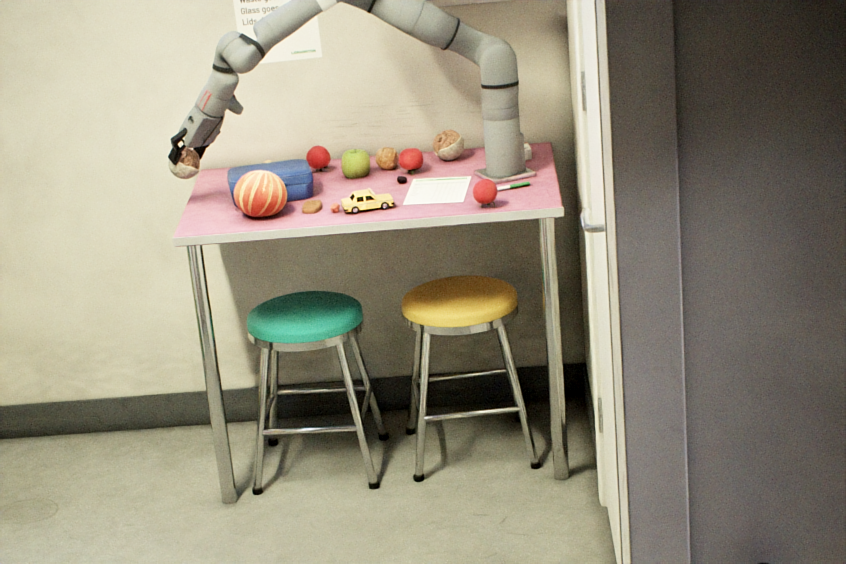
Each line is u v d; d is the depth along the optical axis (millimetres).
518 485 4950
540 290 5313
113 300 5340
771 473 2059
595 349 4628
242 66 4584
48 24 5025
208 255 5282
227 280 5312
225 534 4837
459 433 5277
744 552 2099
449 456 5147
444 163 5032
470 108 5105
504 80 4745
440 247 5265
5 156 5173
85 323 5369
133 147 5159
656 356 1990
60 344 5396
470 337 5373
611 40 1856
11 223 5251
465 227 5241
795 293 1975
